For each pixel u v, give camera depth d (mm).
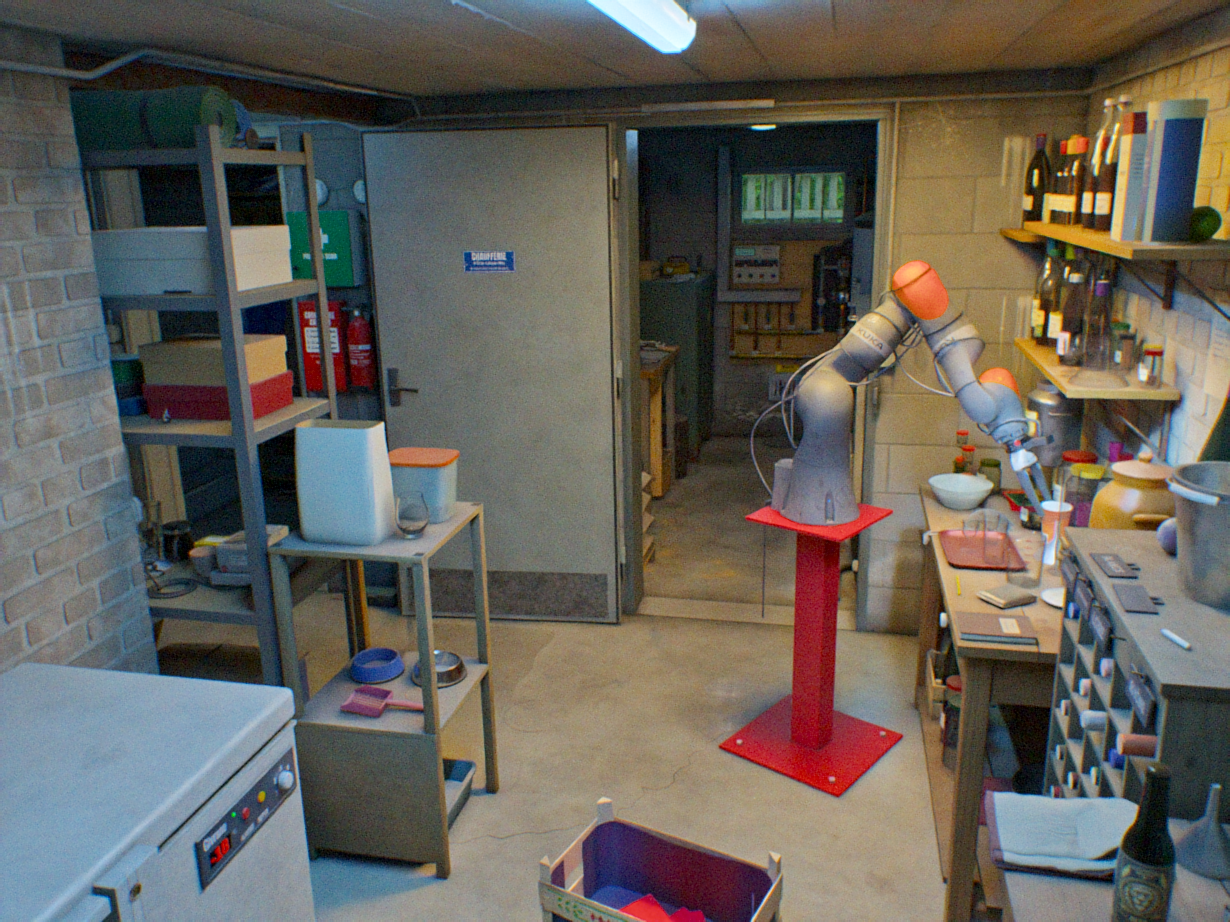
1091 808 1394
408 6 1983
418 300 3971
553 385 3989
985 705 2265
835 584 3145
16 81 2148
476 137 3773
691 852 2493
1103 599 1738
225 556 2745
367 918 2556
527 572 4219
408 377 4061
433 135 3792
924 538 3087
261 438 2529
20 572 2209
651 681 3741
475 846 2826
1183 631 1577
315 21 2132
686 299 6299
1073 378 2536
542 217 3819
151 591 2749
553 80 3434
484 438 4087
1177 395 2367
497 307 3936
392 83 3408
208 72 2872
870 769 3154
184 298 2400
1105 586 1755
